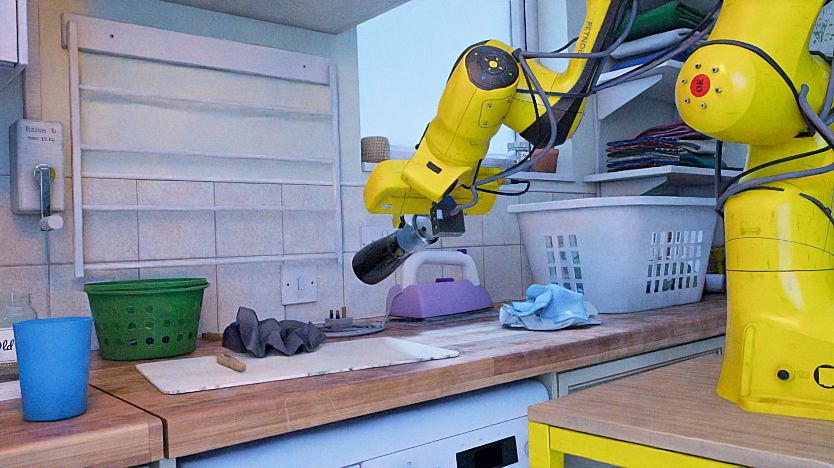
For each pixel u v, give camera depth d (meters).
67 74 1.222
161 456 0.693
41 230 1.103
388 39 1.867
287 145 1.499
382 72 1.850
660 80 2.043
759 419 0.675
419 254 1.492
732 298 0.769
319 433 0.856
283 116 1.495
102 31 1.240
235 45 1.404
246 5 1.374
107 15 1.269
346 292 1.584
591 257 1.507
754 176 0.785
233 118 1.421
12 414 0.743
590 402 0.769
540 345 1.094
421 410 0.959
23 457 0.616
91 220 1.239
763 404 0.699
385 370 0.924
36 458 0.622
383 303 1.650
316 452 0.833
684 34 2.110
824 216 0.721
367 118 1.813
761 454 0.578
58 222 1.064
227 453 0.783
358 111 1.623
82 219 1.229
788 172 0.752
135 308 1.072
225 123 1.409
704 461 0.616
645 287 1.527
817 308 0.704
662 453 0.646
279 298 1.473
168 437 0.694
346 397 0.832
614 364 1.232
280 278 1.477
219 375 0.905
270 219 1.466
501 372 1.005
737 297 0.760
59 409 0.706
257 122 1.455
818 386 0.690
